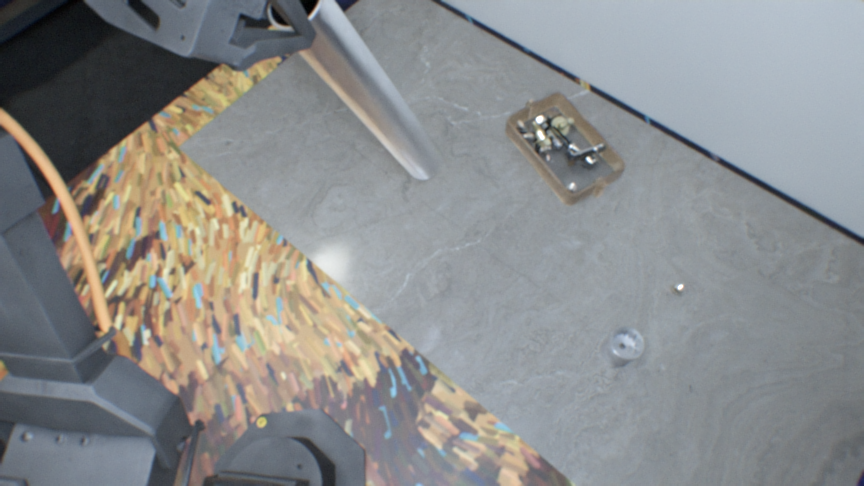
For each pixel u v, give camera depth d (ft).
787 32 2.179
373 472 2.267
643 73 2.828
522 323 2.524
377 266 2.684
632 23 2.648
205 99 3.218
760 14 2.200
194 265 2.731
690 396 2.349
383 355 2.487
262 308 2.613
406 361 2.470
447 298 2.594
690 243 2.672
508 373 2.424
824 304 2.507
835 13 2.011
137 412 0.904
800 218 2.708
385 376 2.444
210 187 2.938
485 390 2.395
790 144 2.545
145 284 2.695
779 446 2.246
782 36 2.204
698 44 2.489
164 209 2.887
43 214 2.903
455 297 2.595
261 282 2.675
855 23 1.991
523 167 2.910
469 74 3.218
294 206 2.858
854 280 2.553
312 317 2.583
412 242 2.736
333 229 2.787
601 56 2.938
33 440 0.970
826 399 2.321
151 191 2.941
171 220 2.855
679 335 2.470
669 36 2.561
